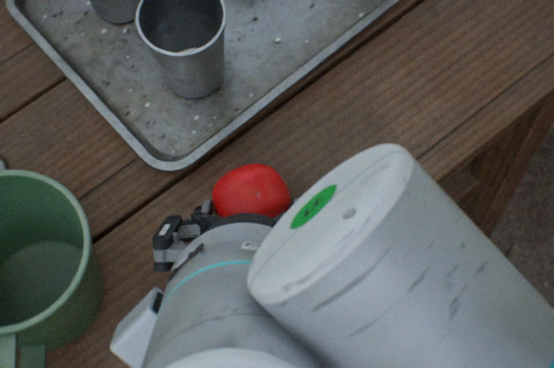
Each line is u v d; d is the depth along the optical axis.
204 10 0.789
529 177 1.608
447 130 0.809
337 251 0.394
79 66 0.843
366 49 0.843
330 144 0.808
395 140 0.807
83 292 0.676
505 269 0.431
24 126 0.824
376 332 0.404
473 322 0.408
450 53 0.838
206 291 0.471
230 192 0.733
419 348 0.405
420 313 0.402
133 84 0.835
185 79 0.782
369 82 0.830
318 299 0.403
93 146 0.815
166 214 0.788
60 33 0.857
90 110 0.828
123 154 0.811
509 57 0.835
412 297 0.400
